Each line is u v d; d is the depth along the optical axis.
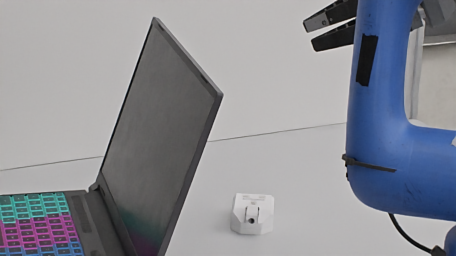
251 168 1.776
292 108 1.944
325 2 1.909
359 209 1.634
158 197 1.338
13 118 1.716
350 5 1.249
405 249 1.508
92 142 1.790
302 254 1.485
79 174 1.728
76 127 1.769
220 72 1.857
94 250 1.429
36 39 1.694
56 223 1.504
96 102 1.772
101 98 1.773
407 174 0.961
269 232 1.548
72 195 1.597
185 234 1.533
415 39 1.991
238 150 1.852
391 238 1.541
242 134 1.914
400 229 1.040
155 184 1.361
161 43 1.496
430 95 2.303
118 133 1.578
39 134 1.744
